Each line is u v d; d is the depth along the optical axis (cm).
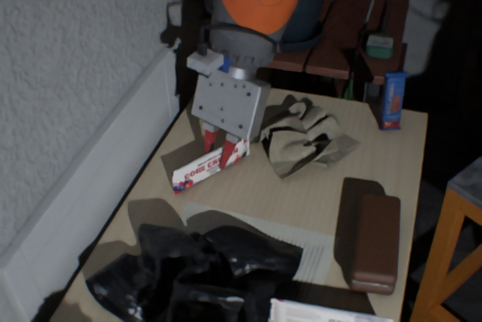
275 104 110.5
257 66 85.0
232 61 83.8
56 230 77.1
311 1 116.0
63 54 74.3
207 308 67.9
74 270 83.6
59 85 74.8
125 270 77.5
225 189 93.7
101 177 87.0
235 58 83.7
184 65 115.3
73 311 76.8
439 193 197.7
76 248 83.2
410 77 235.5
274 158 98.0
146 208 91.1
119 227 88.2
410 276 171.9
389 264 76.1
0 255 68.5
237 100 88.3
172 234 77.5
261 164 97.9
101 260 83.5
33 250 72.3
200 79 90.9
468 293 165.8
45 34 69.5
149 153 102.5
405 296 166.5
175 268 75.5
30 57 67.6
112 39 85.9
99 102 85.9
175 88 108.4
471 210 113.0
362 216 82.8
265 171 96.6
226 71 84.0
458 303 163.5
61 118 76.8
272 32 82.0
